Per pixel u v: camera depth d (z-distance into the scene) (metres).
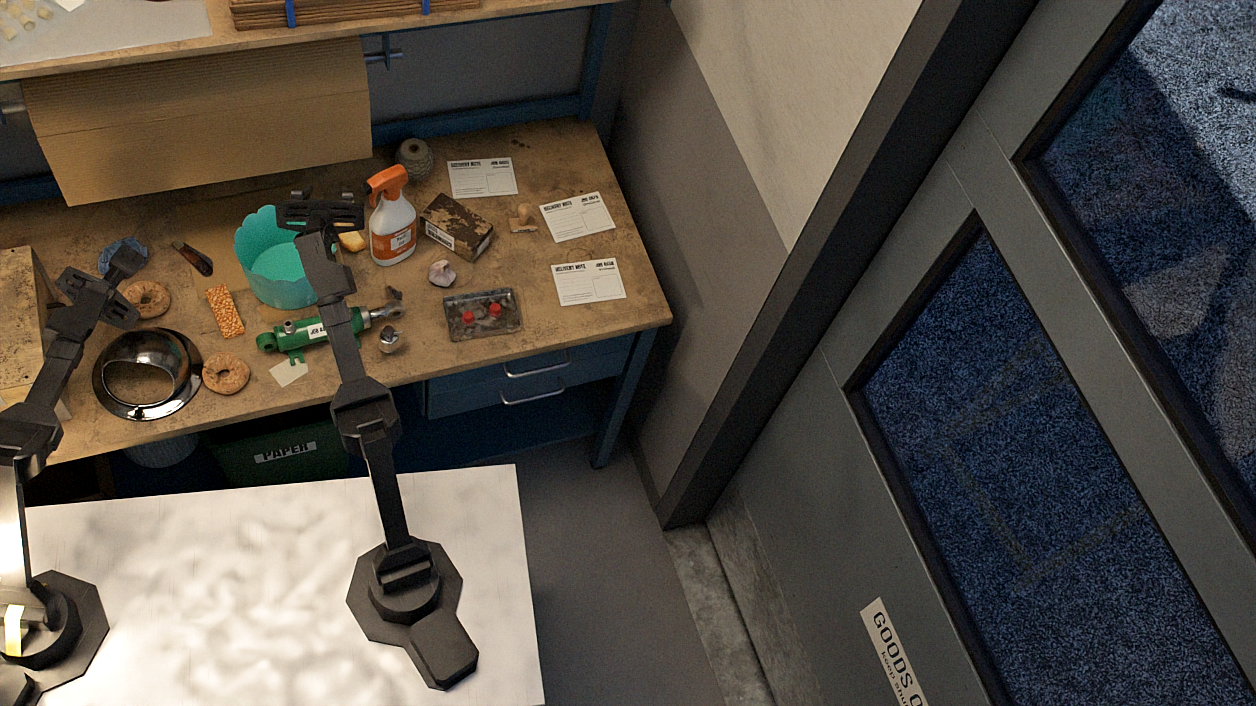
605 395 3.213
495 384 2.392
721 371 2.366
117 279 1.962
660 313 2.331
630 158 2.621
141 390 2.056
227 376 2.098
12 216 2.191
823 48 1.689
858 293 1.999
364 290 2.240
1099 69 1.367
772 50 1.844
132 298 2.118
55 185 2.175
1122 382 1.417
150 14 1.708
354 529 2.062
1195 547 1.359
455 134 2.477
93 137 1.837
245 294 2.191
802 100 1.785
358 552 2.042
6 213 2.192
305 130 1.996
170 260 2.200
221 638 1.927
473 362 2.201
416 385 2.426
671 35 2.232
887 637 2.175
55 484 2.639
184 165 1.969
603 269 2.360
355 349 1.778
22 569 1.719
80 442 1.988
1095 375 1.461
